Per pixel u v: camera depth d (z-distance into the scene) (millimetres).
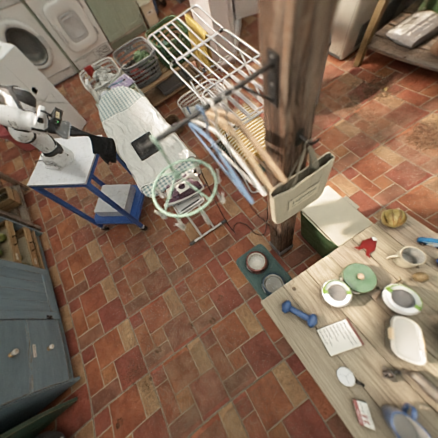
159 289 2227
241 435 1706
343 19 2598
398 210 1246
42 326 2014
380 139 2361
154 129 1772
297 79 672
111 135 1833
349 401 1071
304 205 1251
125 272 2372
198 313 2067
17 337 1808
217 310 2045
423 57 2382
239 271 2134
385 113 2466
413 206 2055
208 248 2284
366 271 1167
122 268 2397
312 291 1256
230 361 1878
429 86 2481
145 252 2414
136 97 1965
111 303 2275
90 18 3631
